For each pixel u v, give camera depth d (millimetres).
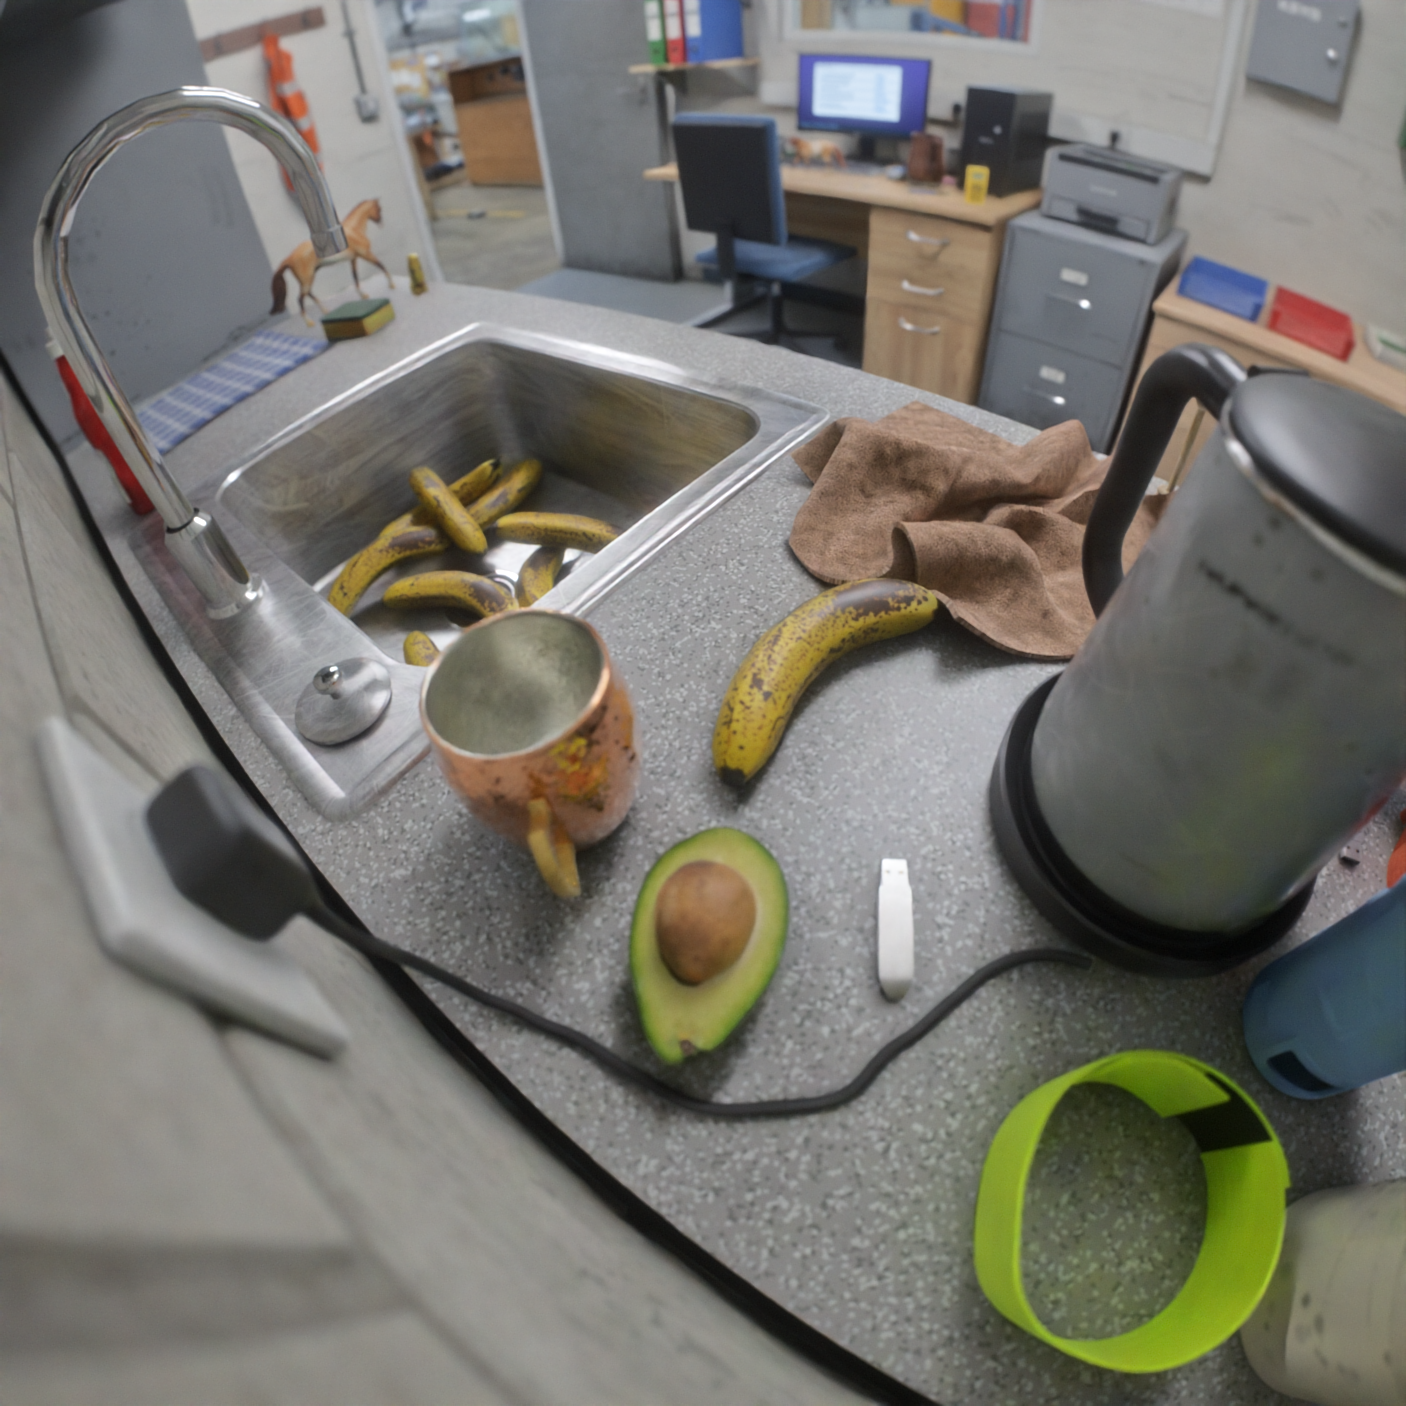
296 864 153
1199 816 218
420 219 2771
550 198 3341
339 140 2243
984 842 327
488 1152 197
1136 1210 216
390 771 363
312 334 859
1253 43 1221
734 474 523
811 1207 231
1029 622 410
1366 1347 112
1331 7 988
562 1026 275
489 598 653
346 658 422
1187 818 222
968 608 419
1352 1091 228
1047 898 291
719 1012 253
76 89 478
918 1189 233
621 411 695
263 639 439
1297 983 224
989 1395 178
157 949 99
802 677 363
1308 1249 165
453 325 797
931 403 594
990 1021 273
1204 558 189
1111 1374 175
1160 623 213
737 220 2002
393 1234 98
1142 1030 263
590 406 720
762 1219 229
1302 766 182
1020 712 348
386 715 390
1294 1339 144
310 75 1955
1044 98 1696
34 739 124
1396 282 1469
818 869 324
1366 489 143
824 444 501
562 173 3129
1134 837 246
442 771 270
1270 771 190
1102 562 339
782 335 2514
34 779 110
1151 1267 200
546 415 778
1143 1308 190
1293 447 157
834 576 437
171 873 126
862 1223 226
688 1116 256
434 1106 197
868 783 352
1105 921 281
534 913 314
